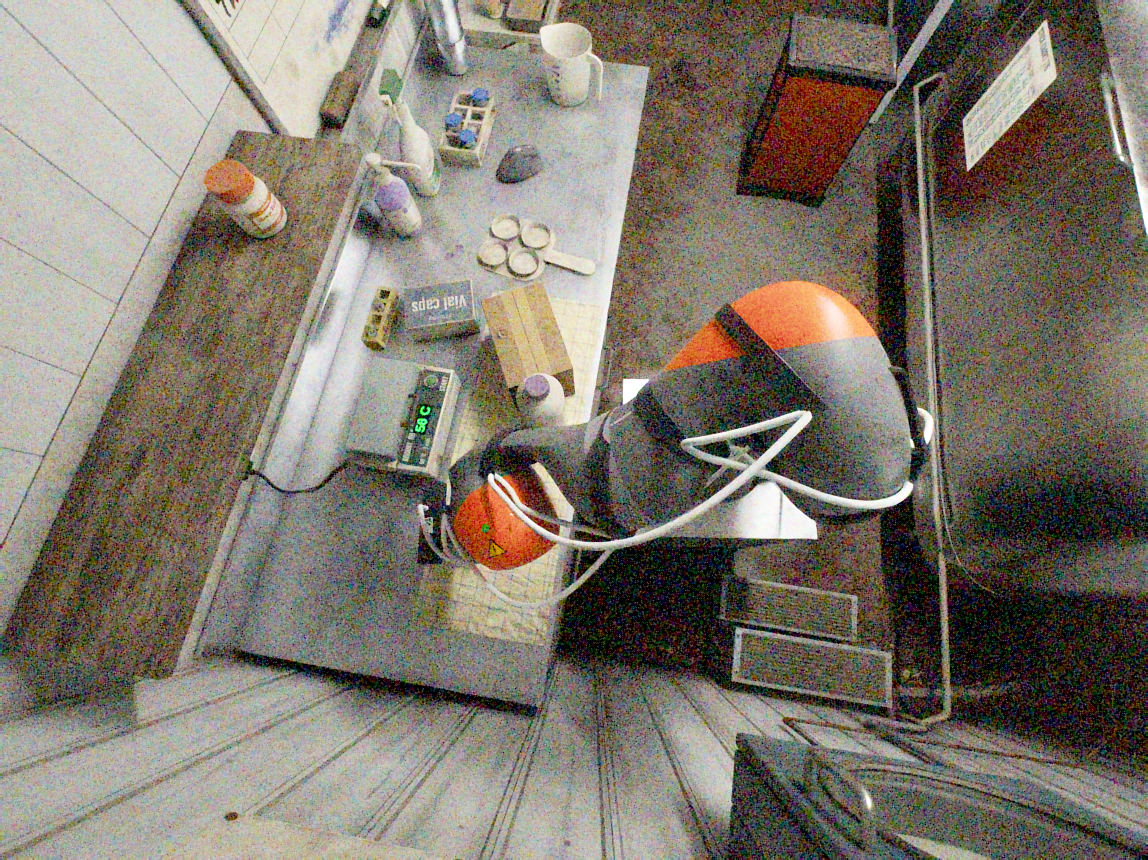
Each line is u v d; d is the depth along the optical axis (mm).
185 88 644
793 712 1259
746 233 2223
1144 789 1035
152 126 610
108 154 565
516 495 559
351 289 1086
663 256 2186
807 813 366
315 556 941
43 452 547
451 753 669
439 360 1060
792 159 2045
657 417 451
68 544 558
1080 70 1096
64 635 530
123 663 522
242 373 619
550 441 537
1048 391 1063
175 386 614
